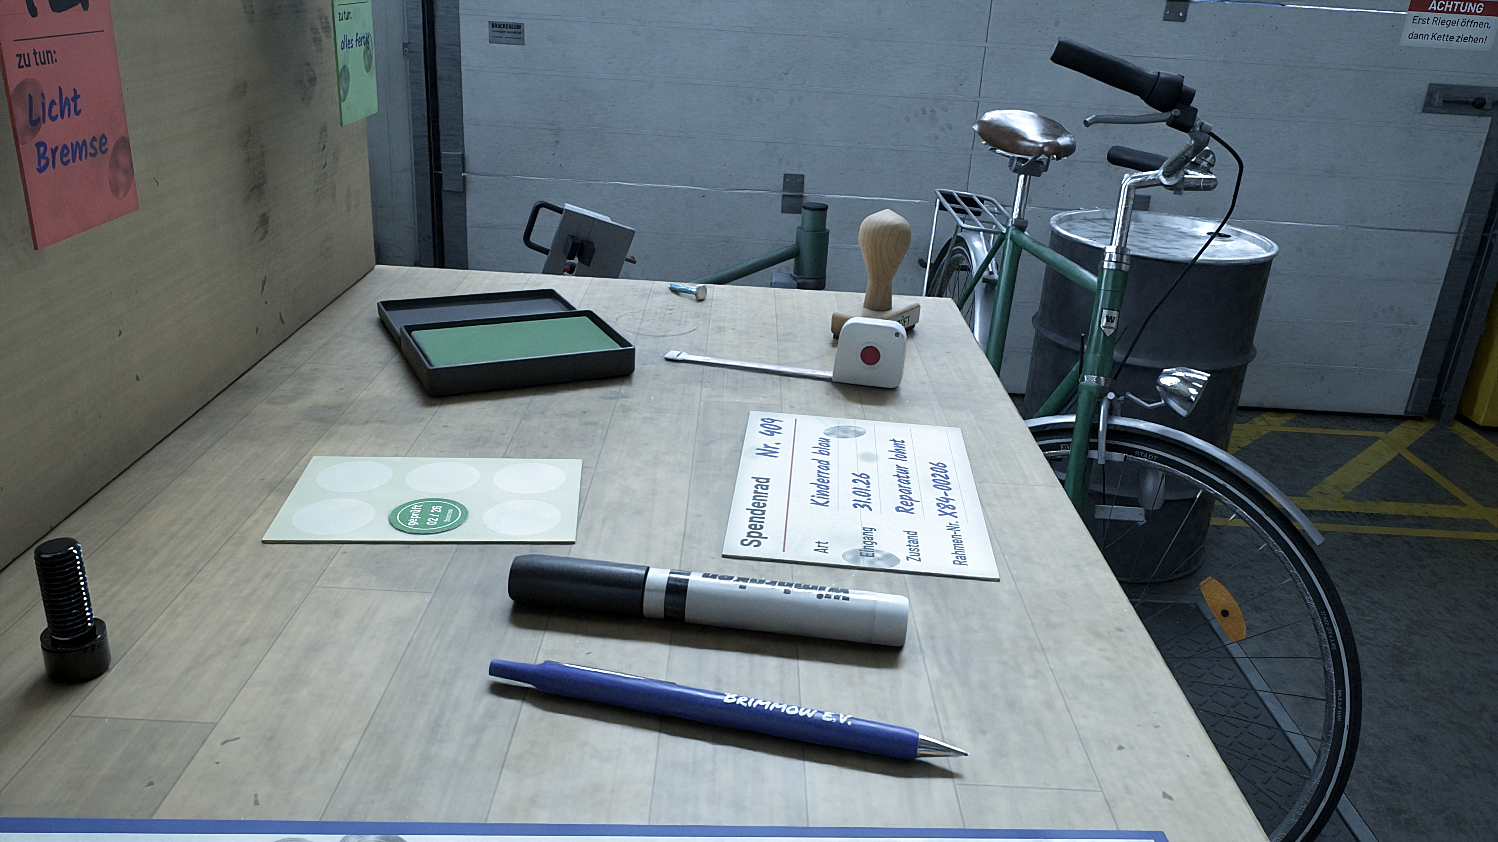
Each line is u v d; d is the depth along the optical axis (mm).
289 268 621
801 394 593
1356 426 3481
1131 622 401
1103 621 400
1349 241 3346
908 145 3246
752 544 435
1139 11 3108
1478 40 3131
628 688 334
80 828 277
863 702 348
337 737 318
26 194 332
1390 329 3448
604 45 3147
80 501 432
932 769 321
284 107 602
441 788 302
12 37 321
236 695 333
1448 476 3156
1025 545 450
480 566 410
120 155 380
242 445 494
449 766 310
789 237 3348
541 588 379
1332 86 3181
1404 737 2026
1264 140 3237
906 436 545
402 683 343
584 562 383
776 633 381
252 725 321
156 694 331
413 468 480
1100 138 3237
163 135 478
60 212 348
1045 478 512
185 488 453
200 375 524
